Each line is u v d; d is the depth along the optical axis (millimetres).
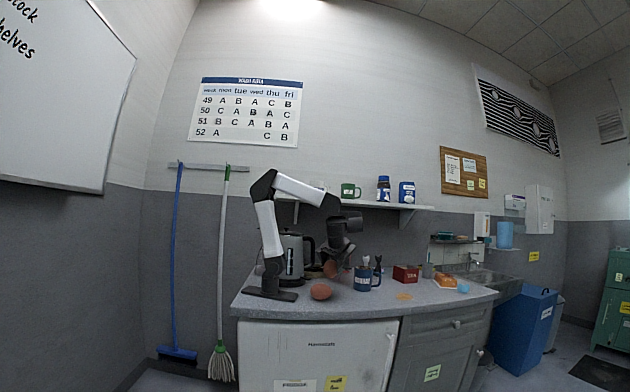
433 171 1313
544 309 902
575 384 464
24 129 329
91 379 532
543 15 823
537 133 1482
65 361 428
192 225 1133
